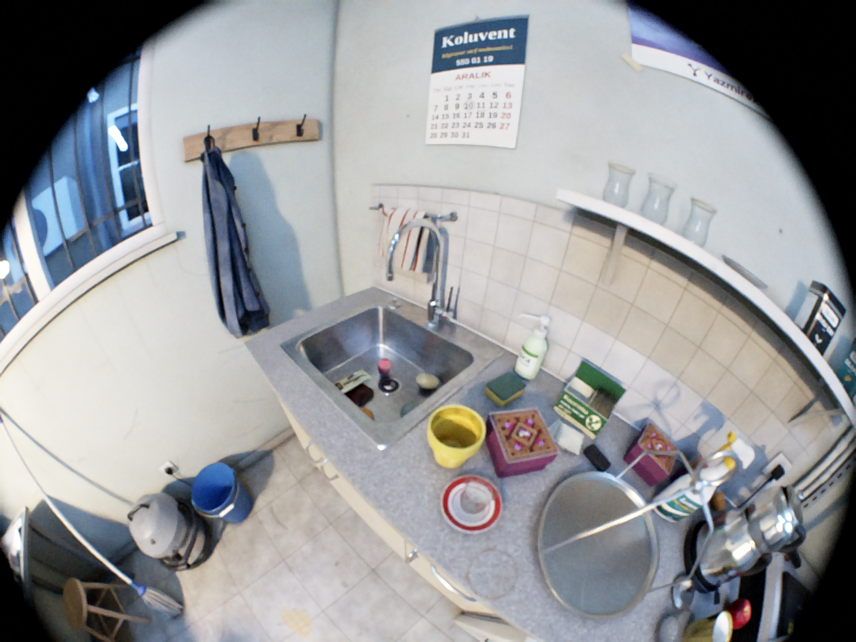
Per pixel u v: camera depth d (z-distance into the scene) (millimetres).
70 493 412
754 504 184
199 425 1020
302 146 699
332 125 707
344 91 558
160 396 791
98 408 533
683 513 340
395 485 469
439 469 497
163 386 789
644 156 252
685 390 429
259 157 614
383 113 561
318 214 967
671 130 167
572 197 304
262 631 743
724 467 254
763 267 163
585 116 276
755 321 223
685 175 211
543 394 659
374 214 867
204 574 866
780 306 156
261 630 745
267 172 681
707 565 235
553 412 614
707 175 171
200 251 676
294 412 578
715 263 185
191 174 468
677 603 233
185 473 1034
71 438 421
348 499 1051
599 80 187
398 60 381
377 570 1059
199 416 1002
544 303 631
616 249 378
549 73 239
